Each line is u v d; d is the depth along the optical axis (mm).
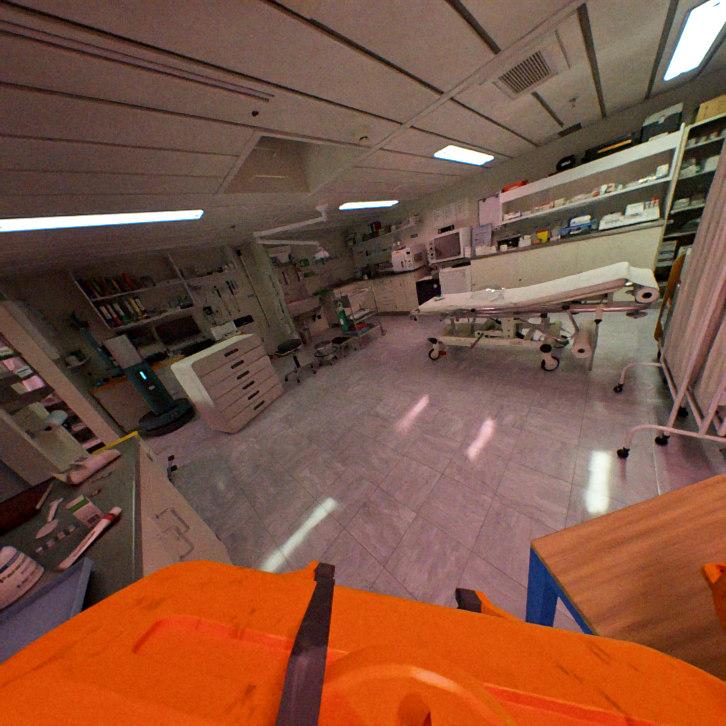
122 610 69
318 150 2156
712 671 282
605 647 80
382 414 2176
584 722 56
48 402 2403
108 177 1324
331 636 70
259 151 2083
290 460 1922
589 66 1520
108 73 762
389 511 1344
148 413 2983
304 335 4909
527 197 3383
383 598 92
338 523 1354
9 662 51
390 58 1033
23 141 952
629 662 74
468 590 128
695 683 68
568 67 1434
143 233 2332
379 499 1425
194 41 759
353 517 1364
